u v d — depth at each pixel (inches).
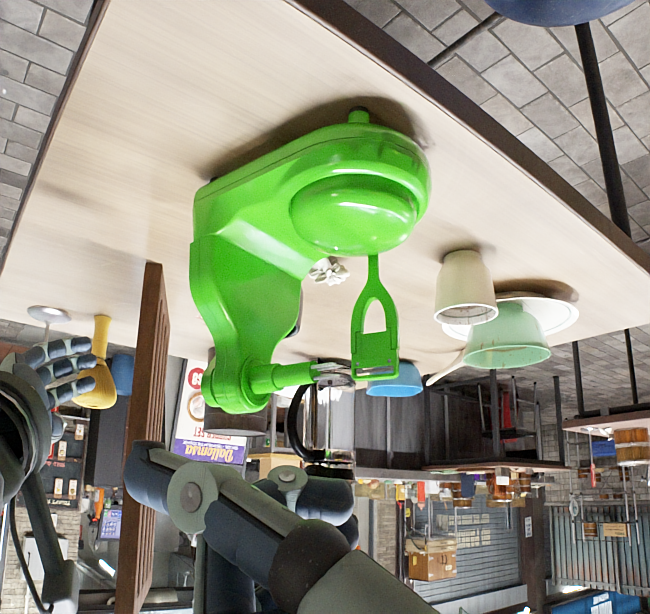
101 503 172.54
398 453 172.62
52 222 19.49
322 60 11.78
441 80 13.30
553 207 17.24
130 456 4.82
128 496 20.18
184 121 13.95
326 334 32.12
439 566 253.83
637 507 258.75
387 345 14.71
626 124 58.50
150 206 18.30
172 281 24.89
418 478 165.99
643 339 139.30
